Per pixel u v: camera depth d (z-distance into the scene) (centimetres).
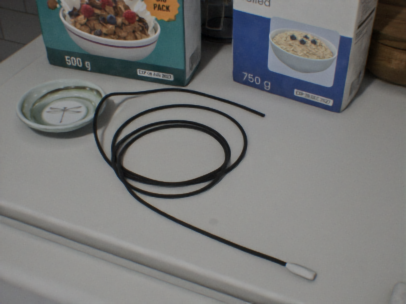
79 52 71.8
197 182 56.5
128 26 67.3
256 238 51.1
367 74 72.3
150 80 71.1
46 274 48.7
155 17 65.6
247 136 62.6
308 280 47.5
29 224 55.1
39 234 53.9
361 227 52.0
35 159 59.9
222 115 65.6
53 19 70.1
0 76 72.6
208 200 54.9
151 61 69.3
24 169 58.6
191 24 67.5
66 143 61.9
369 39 65.8
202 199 55.0
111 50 70.1
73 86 67.6
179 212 53.7
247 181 57.0
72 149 61.1
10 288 49.9
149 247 50.4
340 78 63.0
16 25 121.7
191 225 51.9
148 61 69.4
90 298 46.9
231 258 49.4
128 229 52.1
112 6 66.4
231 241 50.9
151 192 55.3
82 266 49.3
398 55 66.3
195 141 62.0
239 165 58.9
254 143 61.7
